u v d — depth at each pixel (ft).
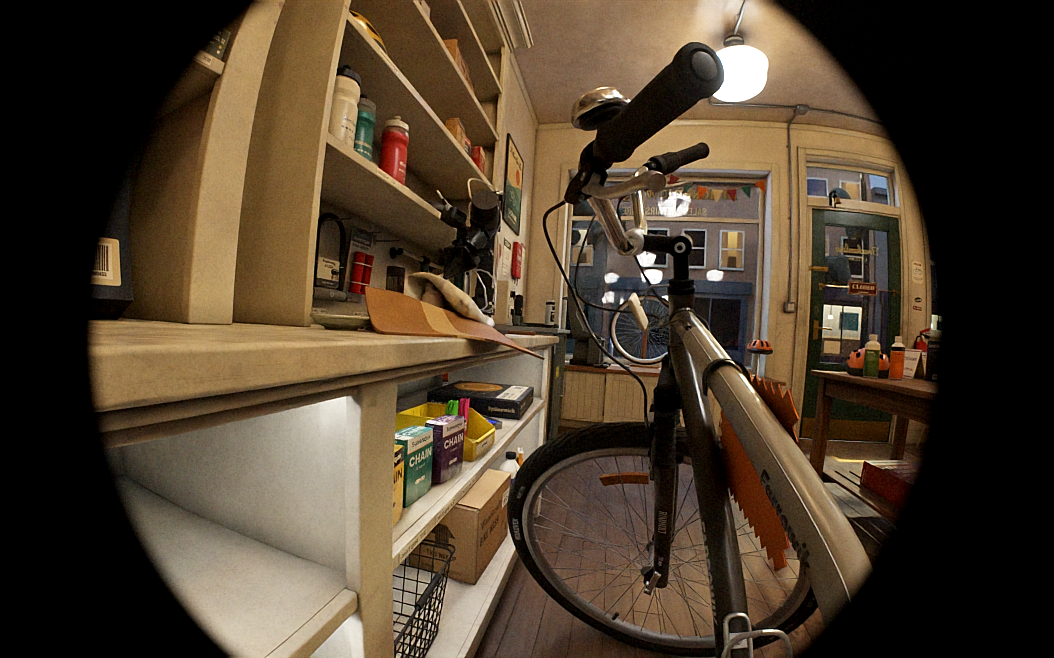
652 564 2.483
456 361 1.856
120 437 0.525
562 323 12.481
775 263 10.304
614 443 2.265
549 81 9.643
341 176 2.703
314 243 2.139
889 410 3.993
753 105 9.496
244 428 1.451
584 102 0.991
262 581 1.202
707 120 10.653
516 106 9.557
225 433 1.482
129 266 1.334
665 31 7.367
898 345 4.548
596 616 3.032
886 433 9.509
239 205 1.623
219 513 1.509
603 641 3.021
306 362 0.840
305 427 1.368
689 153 2.322
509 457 4.743
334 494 1.340
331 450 1.339
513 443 5.554
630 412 10.130
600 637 3.071
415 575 3.364
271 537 1.429
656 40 7.693
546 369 5.263
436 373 1.784
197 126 1.544
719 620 1.150
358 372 1.037
